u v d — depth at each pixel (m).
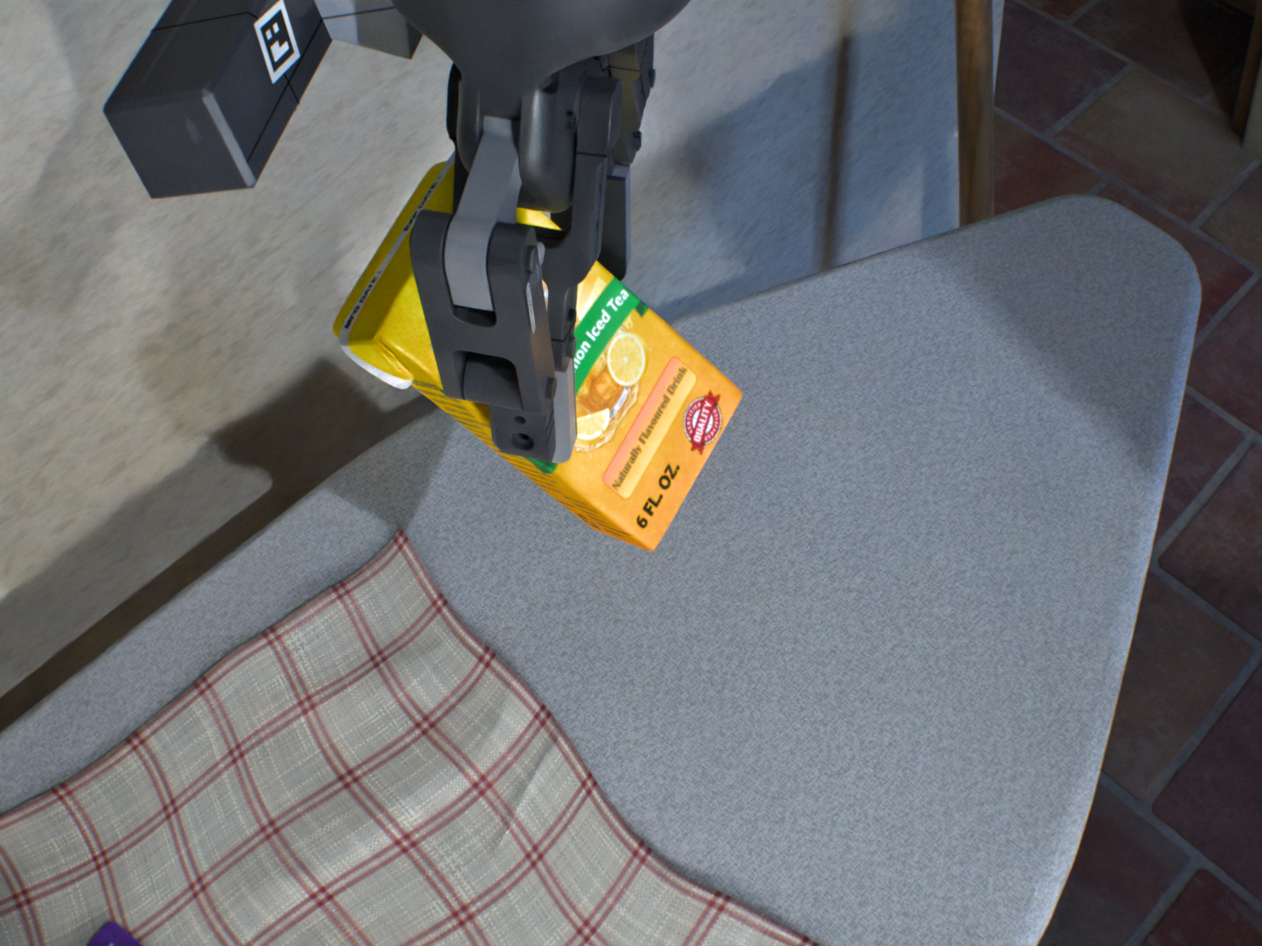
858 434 0.724
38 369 0.674
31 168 0.619
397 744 0.636
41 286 0.653
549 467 0.432
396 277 0.412
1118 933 1.469
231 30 0.326
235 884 0.599
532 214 0.420
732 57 0.929
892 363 0.751
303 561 0.700
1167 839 1.528
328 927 0.586
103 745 0.645
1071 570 0.668
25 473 0.698
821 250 1.122
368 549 0.702
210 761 0.635
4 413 0.672
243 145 0.326
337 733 0.641
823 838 0.598
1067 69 2.328
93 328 0.686
